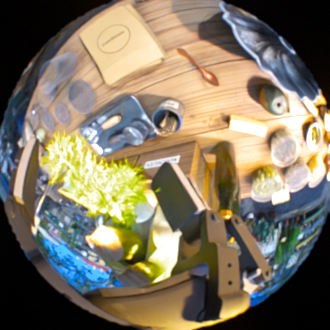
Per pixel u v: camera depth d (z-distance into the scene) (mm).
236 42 199
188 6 145
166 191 92
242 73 251
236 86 279
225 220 83
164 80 314
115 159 549
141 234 89
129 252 67
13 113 1041
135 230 91
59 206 5627
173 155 409
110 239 61
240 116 327
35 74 1065
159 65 288
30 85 1221
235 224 76
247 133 353
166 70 294
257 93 271
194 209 74
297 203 1771
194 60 260
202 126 377
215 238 60
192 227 75
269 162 393
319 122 210
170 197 89
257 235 1963
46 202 4718
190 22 190
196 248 75
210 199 440
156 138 439
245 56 218
